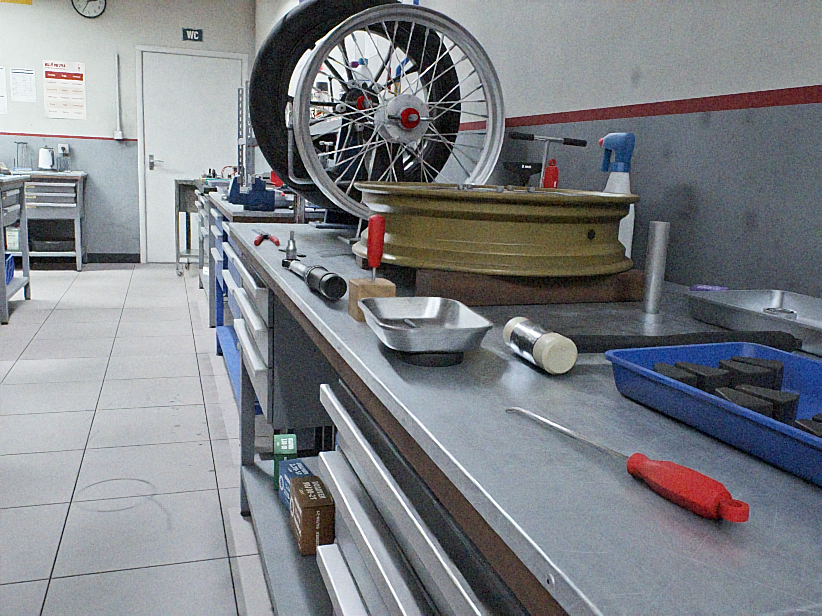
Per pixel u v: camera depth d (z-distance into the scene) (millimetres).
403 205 1065
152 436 2898
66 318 4862
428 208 1039
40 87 6877
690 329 933
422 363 704
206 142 7424
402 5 1602
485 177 1741
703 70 1267
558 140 1547
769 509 431
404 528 599
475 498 448
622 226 1385
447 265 1027
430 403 596
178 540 2125
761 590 345
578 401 618
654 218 1401
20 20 6724
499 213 1011
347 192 1683
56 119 6968
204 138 7410
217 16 7229
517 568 399
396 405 601
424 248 1052
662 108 1373
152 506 2322
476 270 1015
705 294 1018
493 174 2084
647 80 1414
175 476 2546
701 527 405
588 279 1080
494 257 1022
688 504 420
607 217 1073
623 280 1102
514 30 1944
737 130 1194
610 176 1401
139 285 6196
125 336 4455
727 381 621
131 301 5514
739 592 343
